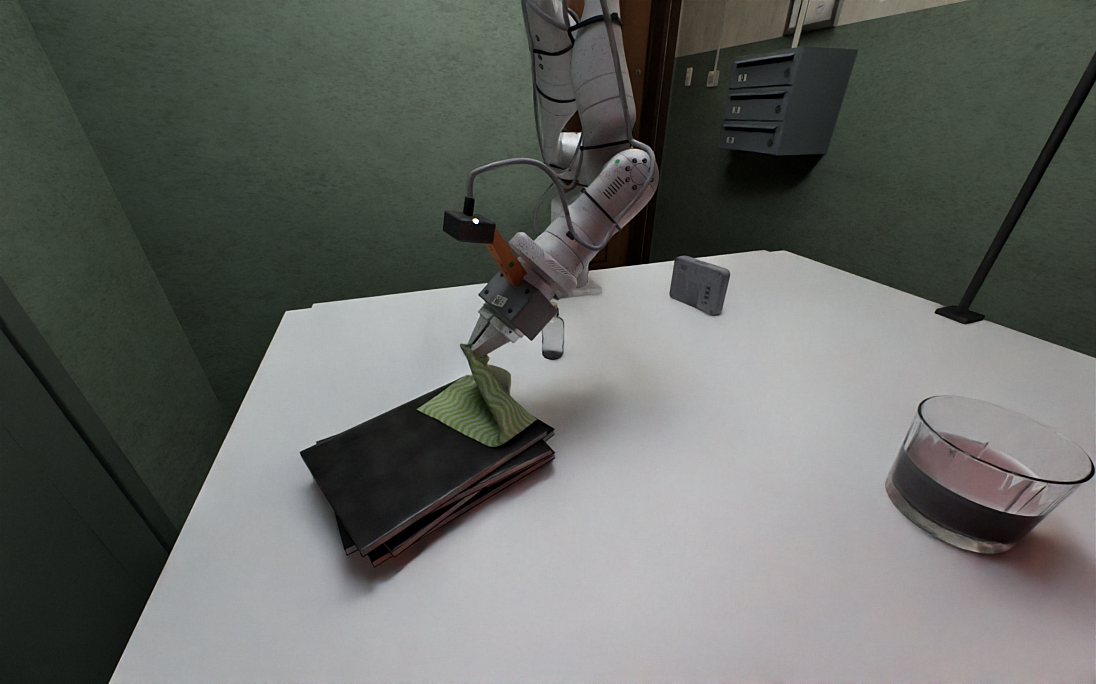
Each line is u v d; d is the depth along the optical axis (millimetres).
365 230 1323
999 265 1209
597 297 976
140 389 1083
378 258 1376
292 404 614
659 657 332
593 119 499
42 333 838
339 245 1322
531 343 780
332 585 381
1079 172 1038
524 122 1313
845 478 496
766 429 572
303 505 458
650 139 2664
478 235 432
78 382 903
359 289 1405
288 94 1108
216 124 1093
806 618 358
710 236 2407
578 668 325
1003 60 1140
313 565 397
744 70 1680
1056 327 1116
